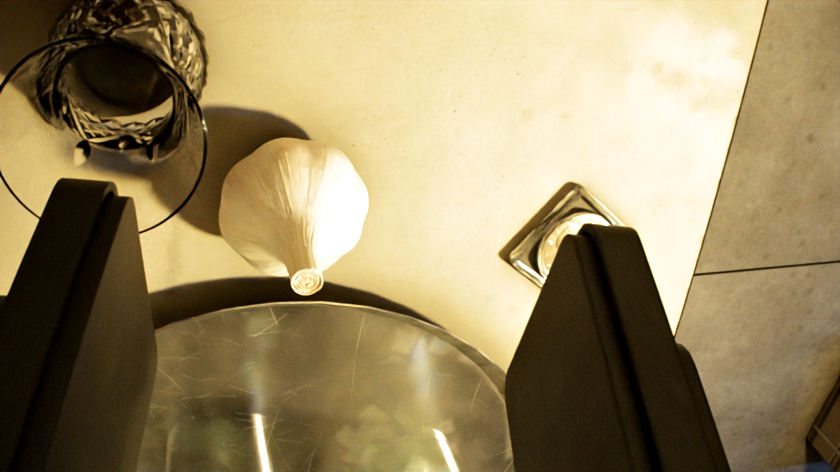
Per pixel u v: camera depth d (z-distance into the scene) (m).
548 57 0.313
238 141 0.300
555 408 0.078
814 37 1.336
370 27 0.289
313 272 0.254
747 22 0.326
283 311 0.344
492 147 0.329
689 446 0.059
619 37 0.316
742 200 1.501
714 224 1.516
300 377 0.367
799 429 1.996
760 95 1.376
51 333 0.057
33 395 0.053
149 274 0.321
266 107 0.295
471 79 0.310
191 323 0.336
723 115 0.350
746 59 0.336
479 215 0.346
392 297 0.359
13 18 0.253
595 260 0.075
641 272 0.073
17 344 0.055
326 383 0.373
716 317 1.665
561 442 0.075
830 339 1.820
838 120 1.454
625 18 0.312
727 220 1.520
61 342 0.058
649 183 0.360
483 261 0.361
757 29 0.330
